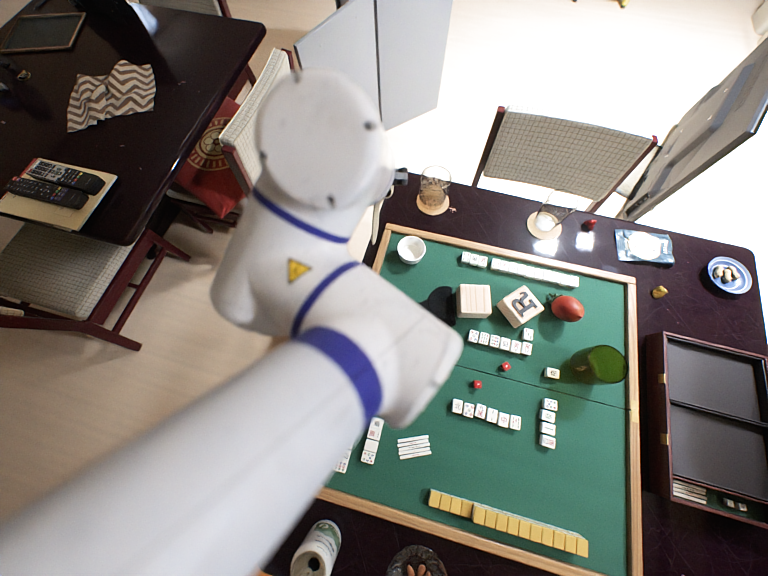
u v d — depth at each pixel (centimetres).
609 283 72.6
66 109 96.6
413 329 23.2
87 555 9.2
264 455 13.4
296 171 22.1
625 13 203.9
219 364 124.8
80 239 109.9
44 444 114.9
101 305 107.0
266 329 28.1
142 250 117.1
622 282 72.0
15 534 9.4
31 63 104.7
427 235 76.4
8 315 83.6
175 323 131.1
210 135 113.6
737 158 159.5
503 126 87.6
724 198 150.8
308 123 21.1
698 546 55.5
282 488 13.5
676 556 55.0
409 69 143.8
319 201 22.7
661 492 56.1
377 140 21.4
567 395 63.8
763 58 115.0
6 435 116.2
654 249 75.1
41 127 94.0
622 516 56.3
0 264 107.0
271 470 13.3
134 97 96.0
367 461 58.3
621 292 71.7
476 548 54.1
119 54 105.8
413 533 56.5
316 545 47.1
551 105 174.6
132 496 10.6
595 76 182.7
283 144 21.6
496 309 70.5
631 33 196.5
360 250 142.7
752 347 68.1
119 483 10.9
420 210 81.6
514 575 54.2
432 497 56.2
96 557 9.3
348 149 21.4
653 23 199.8
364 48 121.8
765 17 190.0
